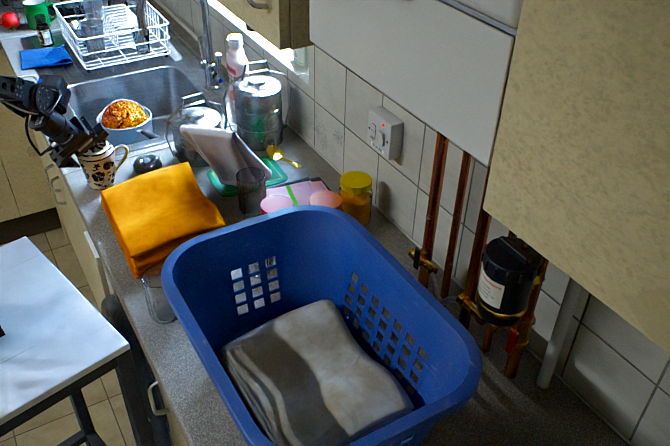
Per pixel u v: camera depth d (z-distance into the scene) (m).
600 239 0.564
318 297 1.265
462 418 1.096
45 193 2.766
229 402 0.861
